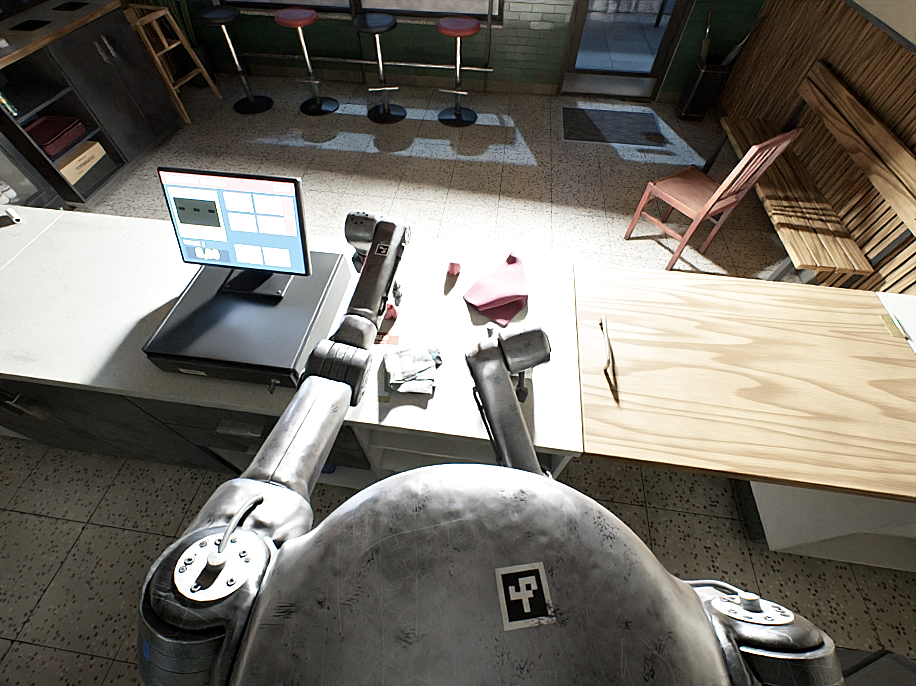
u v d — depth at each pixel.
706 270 2.629
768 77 3.144
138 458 1.732
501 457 0.689
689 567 1.633
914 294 1.880
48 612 1.535
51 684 1.413
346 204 3.023
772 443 0.974
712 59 3.559
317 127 3.692
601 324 1.185
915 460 0.951
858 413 1.021
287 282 1.129
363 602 0.296
